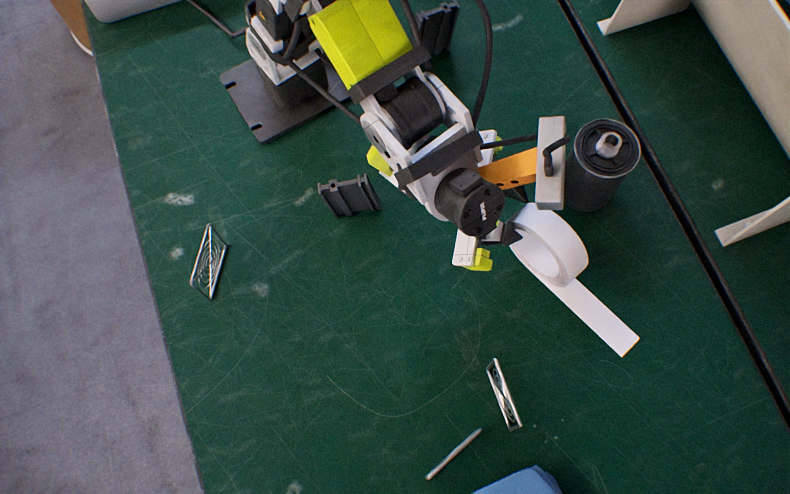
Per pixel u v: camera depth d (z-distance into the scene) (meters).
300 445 0.775
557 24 0.980
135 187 0.885
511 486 0.723
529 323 0.826
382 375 0.803
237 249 0.856
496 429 0.782
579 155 0.773
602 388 0.800
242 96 0.923
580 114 0.929
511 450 0.774
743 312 0.834
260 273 0.846
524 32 0.975
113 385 1.563
